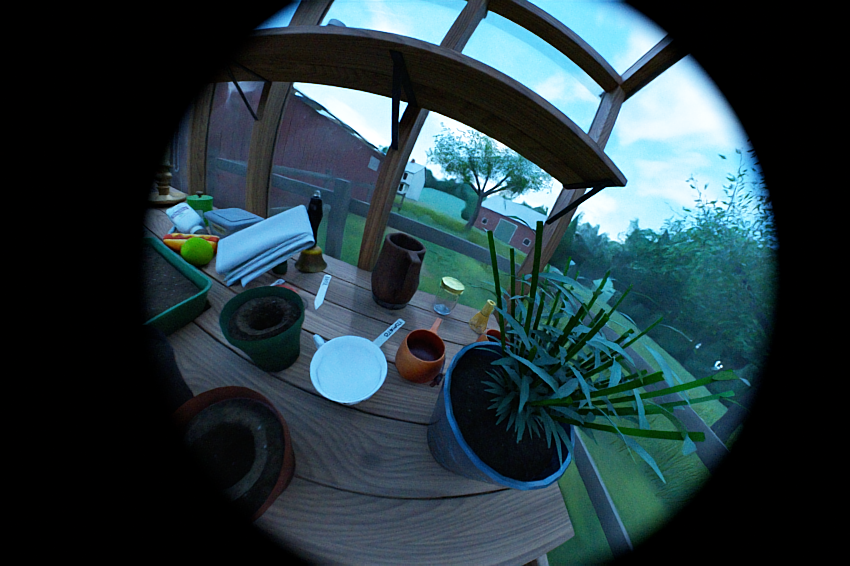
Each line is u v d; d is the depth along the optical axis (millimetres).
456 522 91
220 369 95
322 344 178
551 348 122
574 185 373
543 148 298
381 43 120
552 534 78
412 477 127
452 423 100
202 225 175
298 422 119
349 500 80
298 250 267
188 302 84
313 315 265
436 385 269
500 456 97
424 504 102
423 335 304
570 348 113
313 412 140
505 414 121
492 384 143
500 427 126
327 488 80
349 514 68
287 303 171
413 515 88
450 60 146
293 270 328
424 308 467
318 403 152
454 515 98
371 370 213
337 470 100
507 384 135
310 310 270
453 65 155
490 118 275
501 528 89
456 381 159
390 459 137
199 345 88
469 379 169
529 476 87
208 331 109
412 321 397
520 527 90
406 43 123
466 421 122
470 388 158
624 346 106
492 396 158
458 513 101
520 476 86
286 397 133
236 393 65
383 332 324
